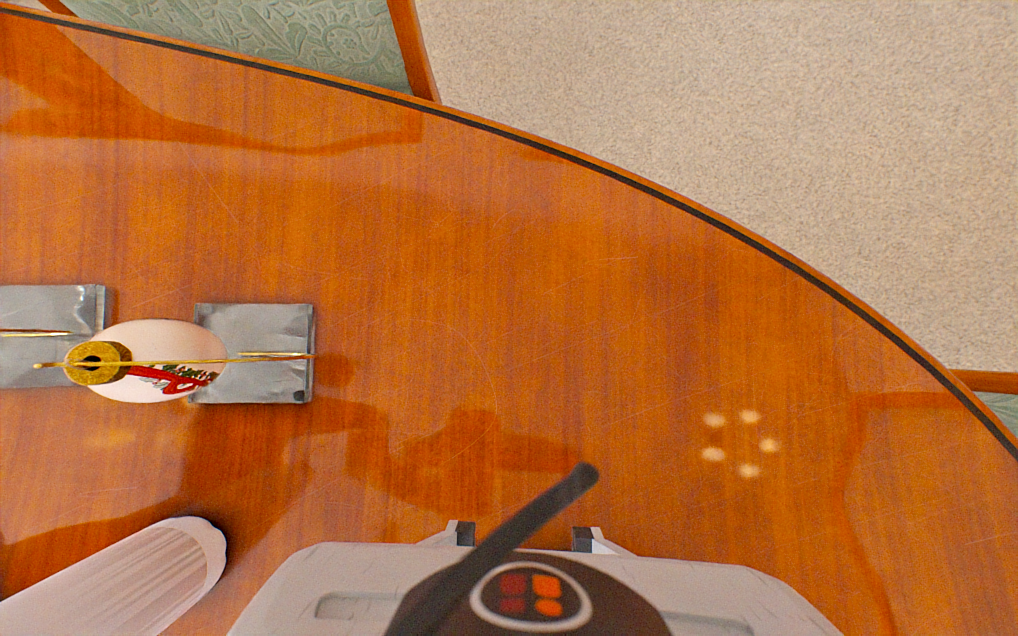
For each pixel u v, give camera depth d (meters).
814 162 1.070
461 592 0.068
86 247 0.369
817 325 0.326
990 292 1.027
